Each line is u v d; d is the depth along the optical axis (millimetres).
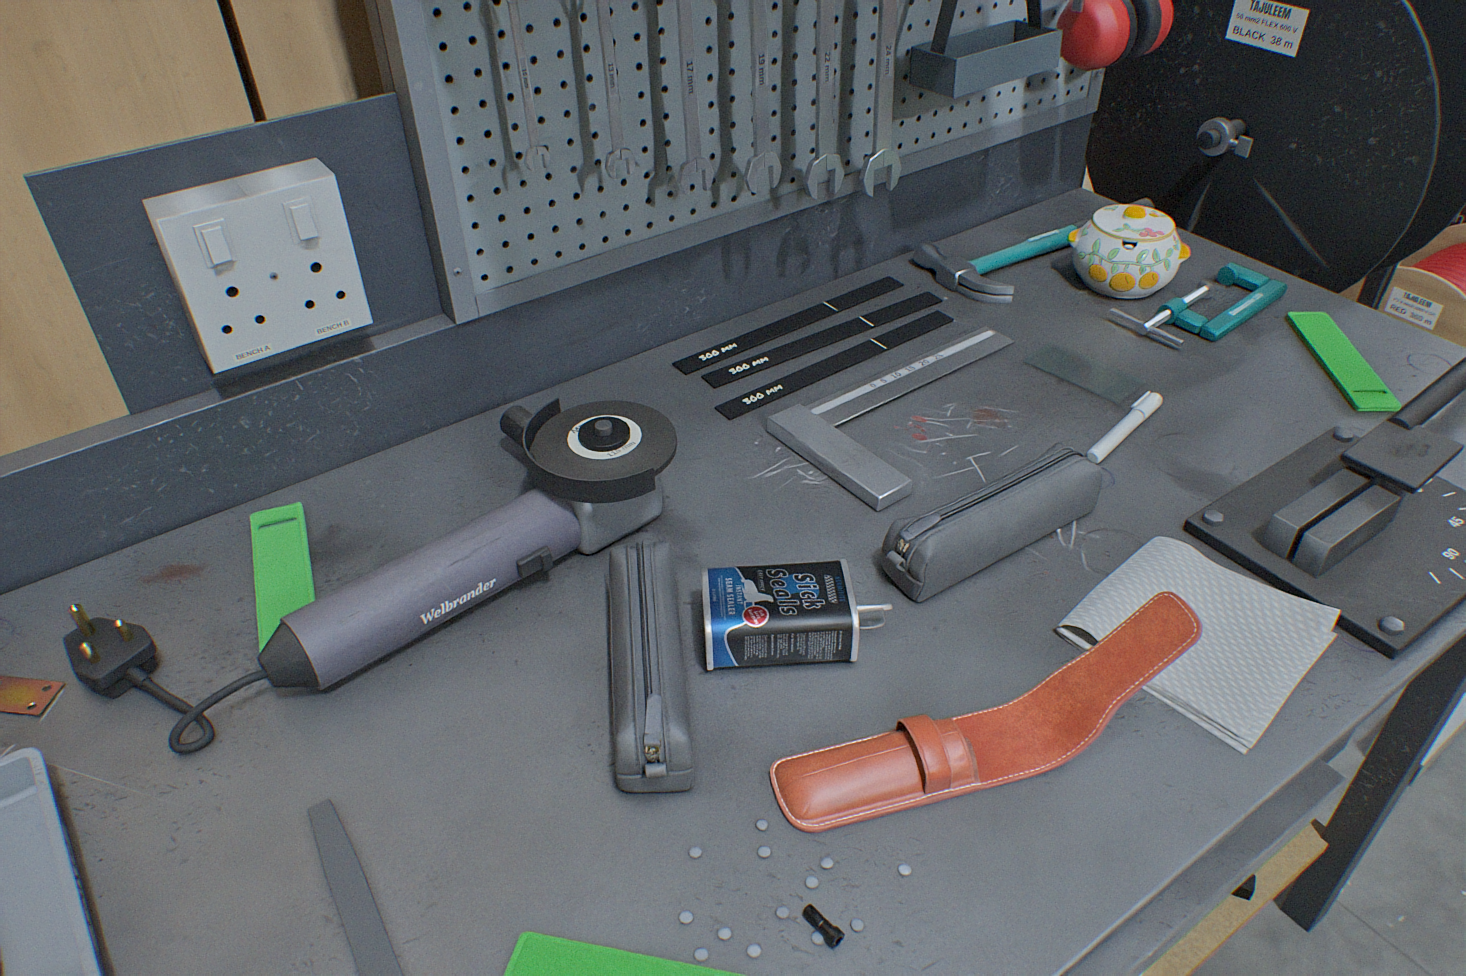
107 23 861
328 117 840
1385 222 1207
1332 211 1251
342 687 773
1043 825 677
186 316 853
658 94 975
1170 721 738
